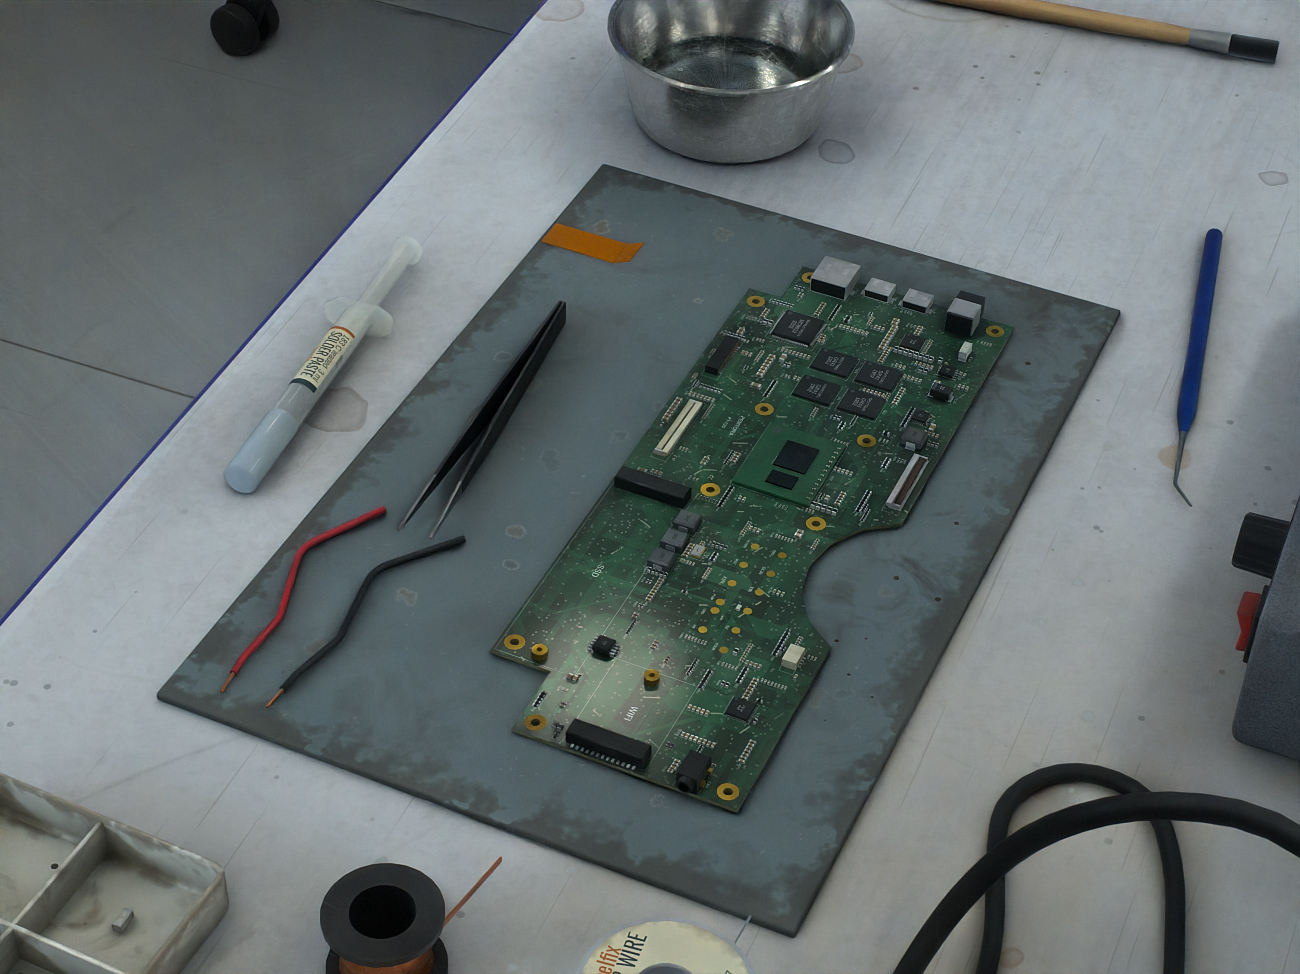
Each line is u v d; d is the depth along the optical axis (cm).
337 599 74.8
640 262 87.7
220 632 73.7
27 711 71.6
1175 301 87.3
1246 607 70.5
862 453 80.1
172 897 66.4
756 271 87.5
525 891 67.1
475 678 72.5
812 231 89.4
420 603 74.8
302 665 72.3
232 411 81.6
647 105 91.7
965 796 70.0
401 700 71.8
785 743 70.9
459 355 83.6
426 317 85.6
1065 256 89.1
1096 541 78.0
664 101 90.7
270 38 239.8
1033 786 69.8
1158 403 83.1
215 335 205.8
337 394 82.4
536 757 70.3
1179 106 96.6
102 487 191.5
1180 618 75.5
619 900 67.0
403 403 81.7
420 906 63.6
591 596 74.9
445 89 234.0
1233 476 80.4
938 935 49.4
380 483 78.7
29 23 240.7
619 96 96.1
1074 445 81.4
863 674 73.0
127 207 218.8
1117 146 94.4
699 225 89.5
